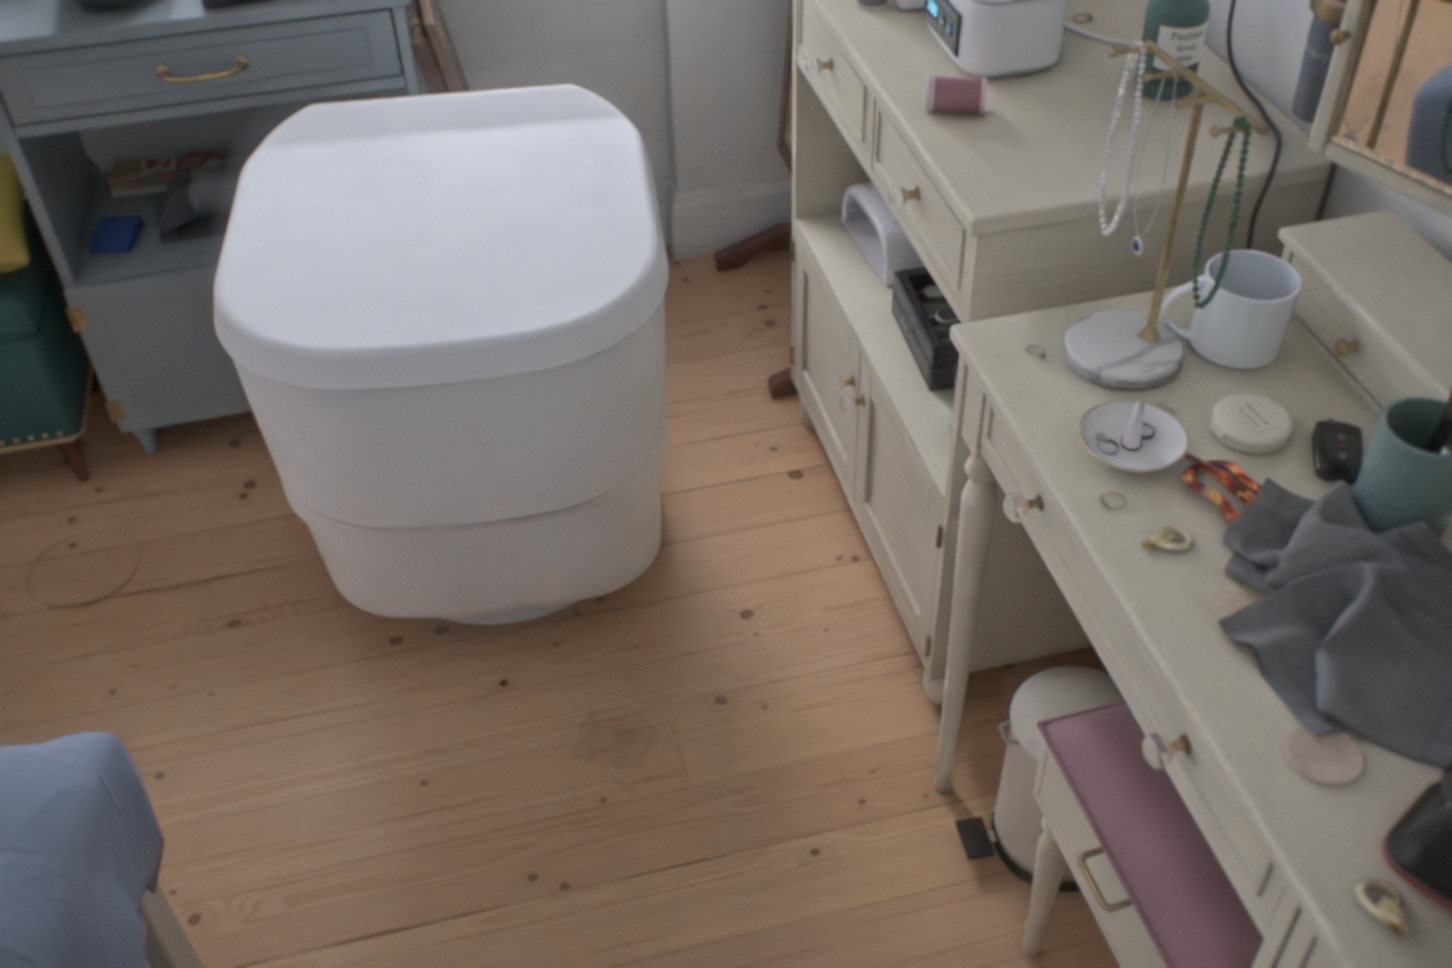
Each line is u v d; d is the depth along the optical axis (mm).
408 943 1798
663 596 2230
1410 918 956
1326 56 1381
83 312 2262
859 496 2175
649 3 2641
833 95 1916
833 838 1897
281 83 2117
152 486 2451
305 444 1747
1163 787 1399
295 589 2261
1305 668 1113
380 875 1872
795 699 2073
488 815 1937
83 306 2255
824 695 2077
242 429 2559
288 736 2045
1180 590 1182
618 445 1832
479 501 1809
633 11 2644
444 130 1997
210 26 2026
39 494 2442
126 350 2321
